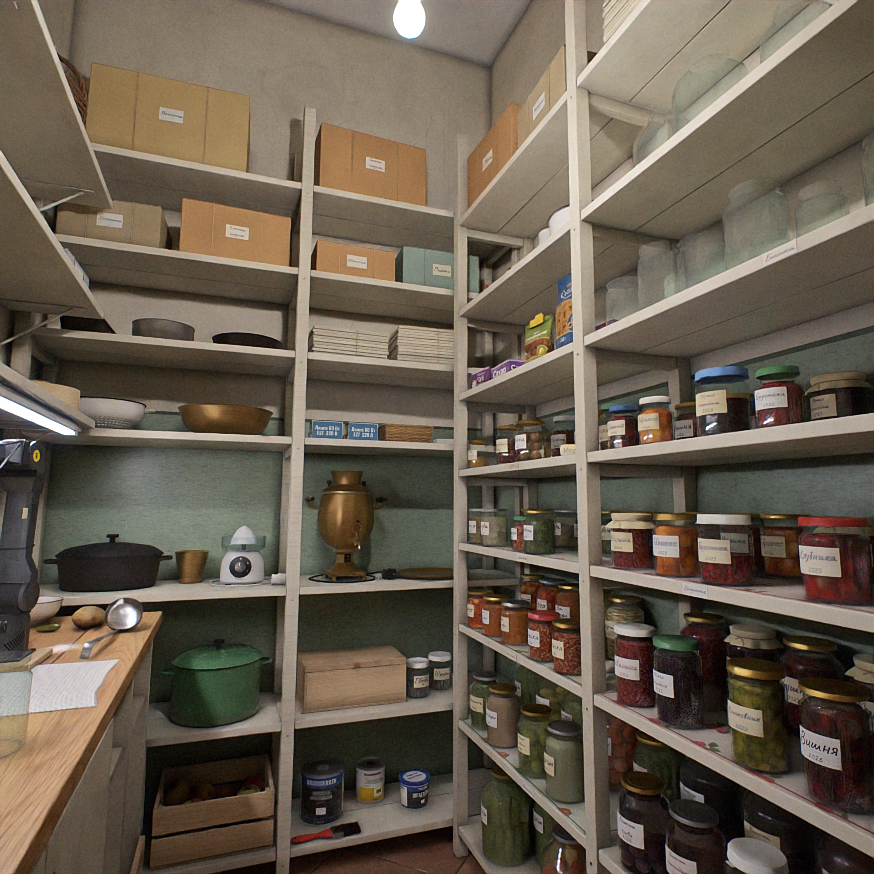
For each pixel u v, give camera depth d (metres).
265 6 2.458
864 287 1.001
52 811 0.628
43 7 1.865
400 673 2.048
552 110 1.578
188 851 1.728
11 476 1.177
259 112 2.394
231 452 2.200
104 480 2.044
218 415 1.903
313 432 2.024
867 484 1.066
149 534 2.072
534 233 2.263
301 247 2.034
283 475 2.216
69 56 2.163
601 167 1.818
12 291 1.544
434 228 2.353
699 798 1.221
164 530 2.090
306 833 1.890
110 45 2.224
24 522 1.183
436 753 2.333
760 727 0.909
